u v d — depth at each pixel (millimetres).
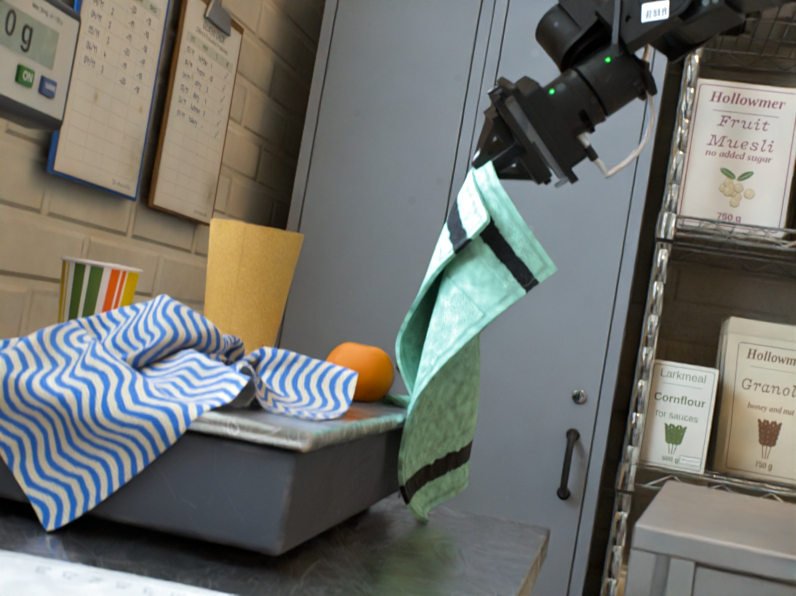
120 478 722
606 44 1013
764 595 687
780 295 2084
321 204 1837
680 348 2114
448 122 1803
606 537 2116
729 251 2108
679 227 1794
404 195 1809
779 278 2086
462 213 1005
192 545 754
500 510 1741
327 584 706
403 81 1824
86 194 1379
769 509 931
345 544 843
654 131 1735
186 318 831
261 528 706
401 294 1798
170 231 1637
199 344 833
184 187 1609
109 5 1323
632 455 1676
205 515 714
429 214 1799
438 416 1032
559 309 1745
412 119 1816
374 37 1839
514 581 809
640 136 1740
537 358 1746
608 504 2120
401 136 1818
